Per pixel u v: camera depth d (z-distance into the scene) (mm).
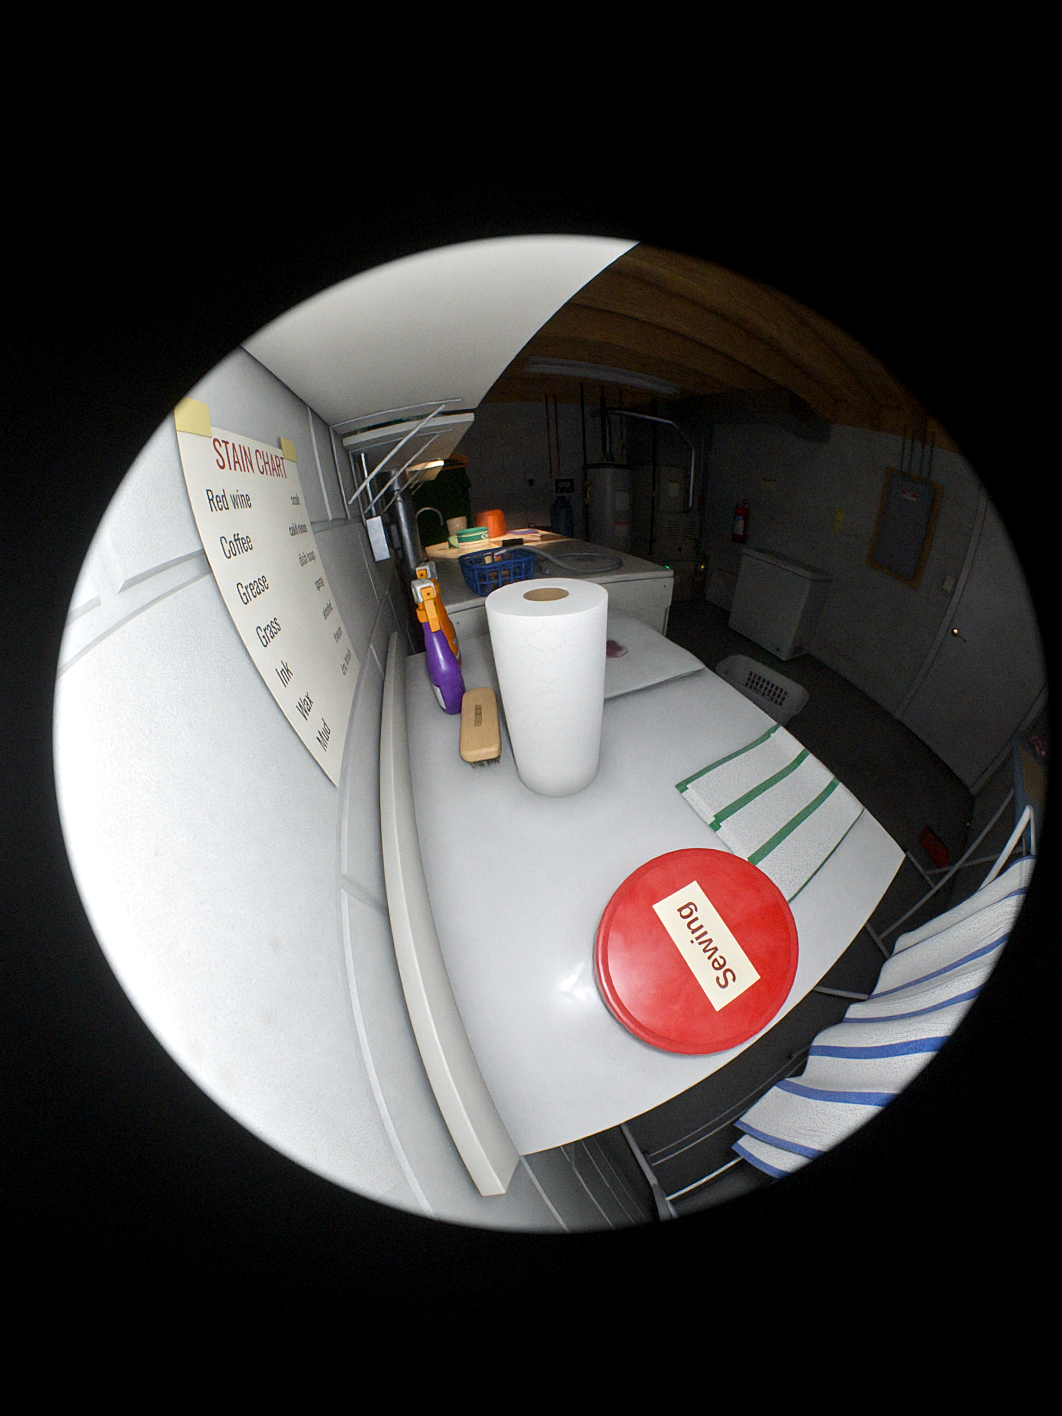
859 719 1681
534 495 2612
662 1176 278
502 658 270
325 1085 56
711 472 2486
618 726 471
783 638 2126
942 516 705
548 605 241
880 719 1664
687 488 2361
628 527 2654
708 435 2148
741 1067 534
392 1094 86
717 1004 152
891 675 1613
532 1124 127
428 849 335
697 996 160
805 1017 593
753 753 400
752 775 374
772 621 2172
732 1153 286
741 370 1015
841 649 2028
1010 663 558
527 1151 106
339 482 350
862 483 1175
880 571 1407
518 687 280
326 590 273
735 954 177
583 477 2413
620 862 315
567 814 364
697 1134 383
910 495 834
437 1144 76
